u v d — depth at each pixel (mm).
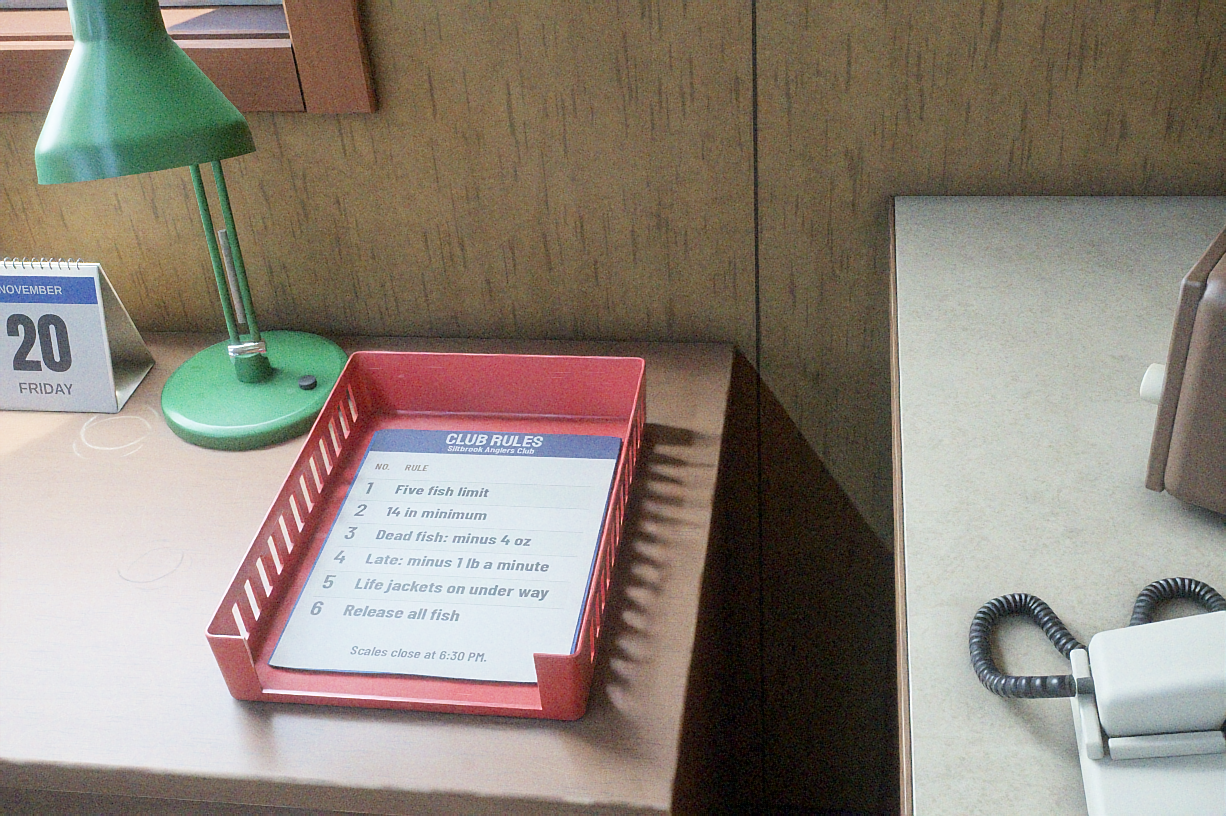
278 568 1062
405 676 981
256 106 1222
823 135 1175
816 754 1614
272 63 1196
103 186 1309
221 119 887
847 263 1241
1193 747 652
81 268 1238
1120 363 972
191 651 1023
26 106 1256
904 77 1136
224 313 1247
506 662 980
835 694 1553
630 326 1313
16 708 989
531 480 1144
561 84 1183
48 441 1252
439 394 1224
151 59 874
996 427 923
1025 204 1165
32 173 1312
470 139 1225
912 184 1189
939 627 780
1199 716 652
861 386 1314
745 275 1264
